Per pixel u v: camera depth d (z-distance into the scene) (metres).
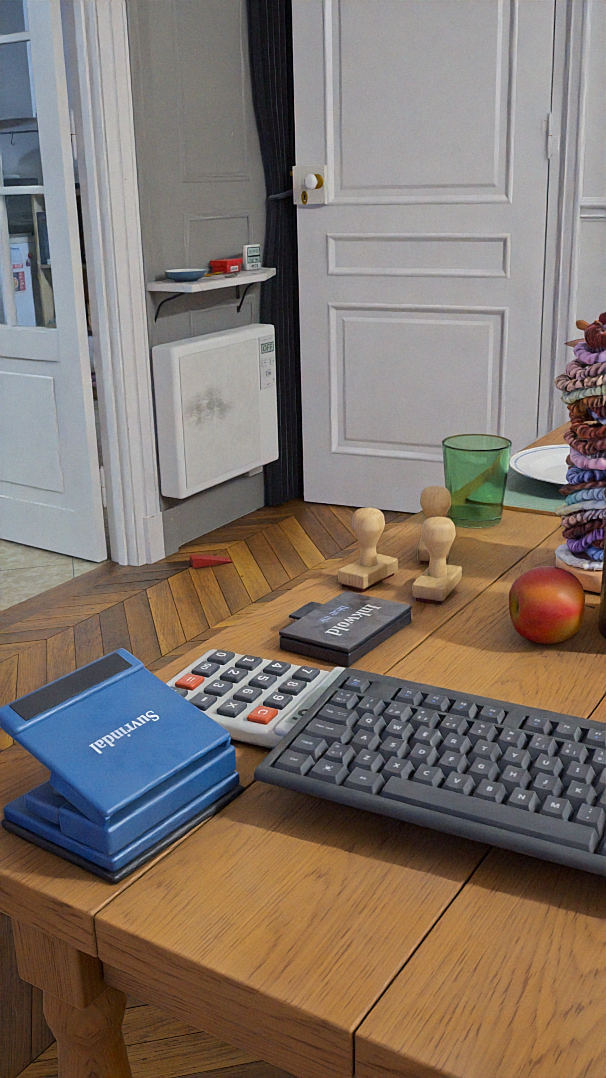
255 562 3.239
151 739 0.633
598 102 2.995
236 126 3.320
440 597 0.949
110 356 3.042
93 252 2.955
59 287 3.018
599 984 0.503
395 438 3.592
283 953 0.530
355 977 0.513
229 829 0.634
